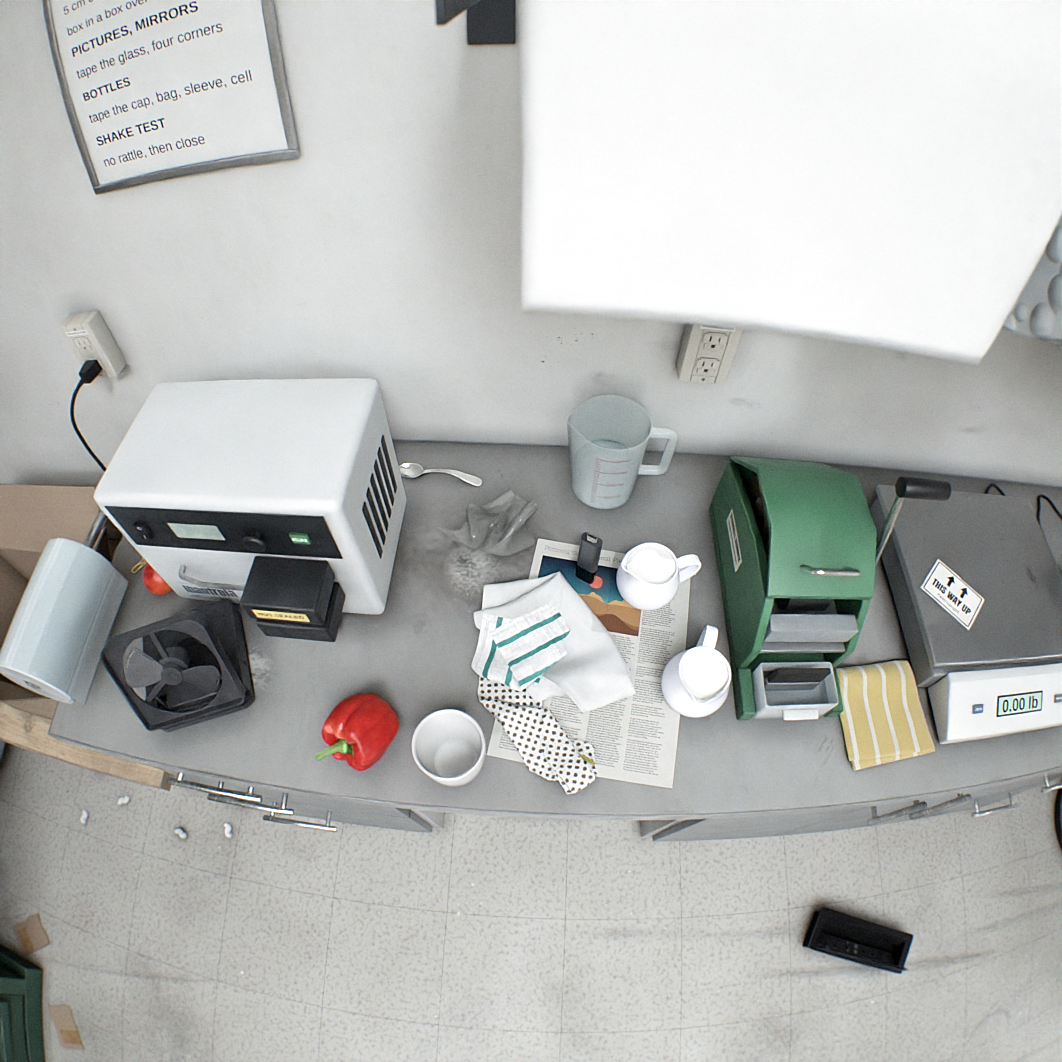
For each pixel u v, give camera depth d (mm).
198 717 686
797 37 181
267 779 666
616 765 693
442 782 603
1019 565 780
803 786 672
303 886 1311
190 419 660
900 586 806
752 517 744
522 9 187
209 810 1406
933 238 249
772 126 217
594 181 250
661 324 787
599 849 1402
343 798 665
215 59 474
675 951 1240
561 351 838
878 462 989
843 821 1127
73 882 1214
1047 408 824
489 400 926
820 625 672
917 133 205
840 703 707
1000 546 801
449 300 771
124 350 833
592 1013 1149
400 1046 1081
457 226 677
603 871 1368
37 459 1076
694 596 836
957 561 784
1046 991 974
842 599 717
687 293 298
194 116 529
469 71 516
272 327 808
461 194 641
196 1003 1078
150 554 688
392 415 960
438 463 974
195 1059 973
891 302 286
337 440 638
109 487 595
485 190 636
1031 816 1356
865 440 945
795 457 995
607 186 251
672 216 262
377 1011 1133
